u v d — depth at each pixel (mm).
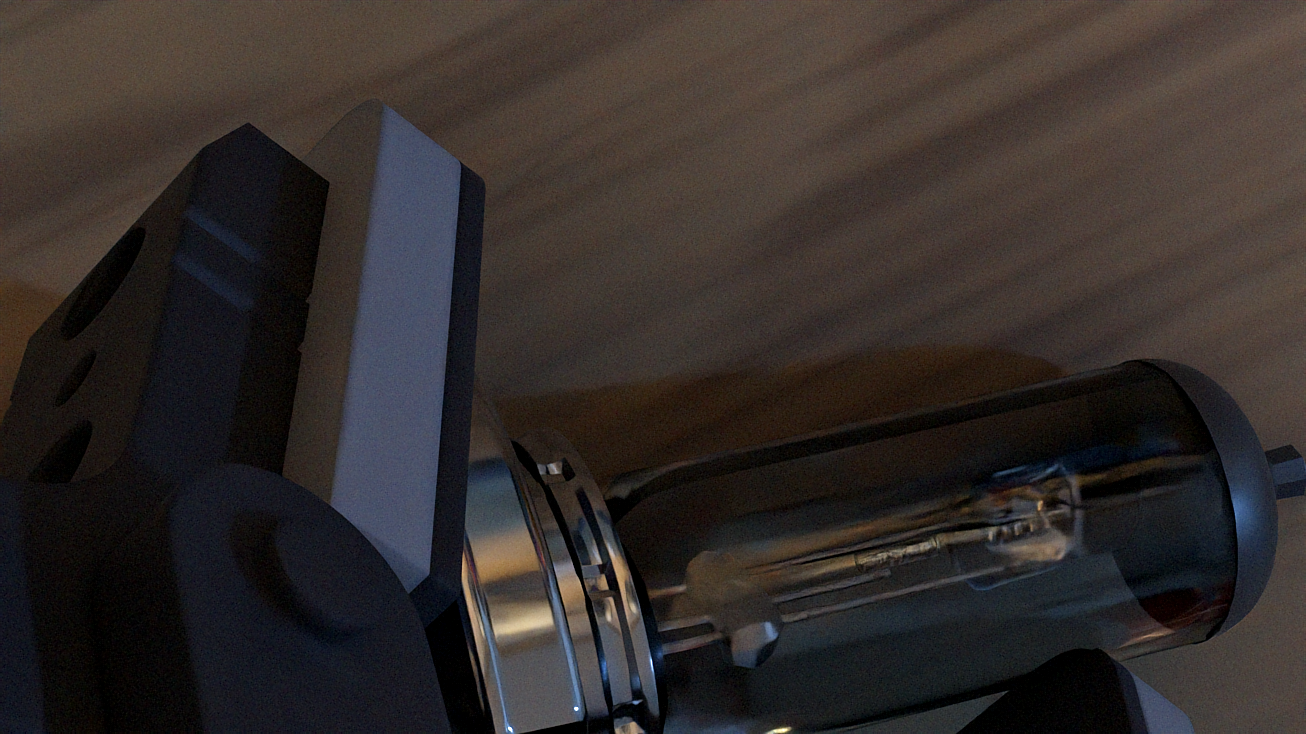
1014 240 166
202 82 159
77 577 97
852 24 162
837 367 168
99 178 160
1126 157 166
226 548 96
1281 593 174
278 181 128
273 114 160
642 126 162
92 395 114
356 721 94
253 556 96
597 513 142
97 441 109
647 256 164
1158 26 163
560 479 145
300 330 120
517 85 161
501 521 133
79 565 97
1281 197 167
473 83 161
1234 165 166
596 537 141
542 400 166
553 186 163
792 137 163
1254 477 155
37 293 162
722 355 167
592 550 141
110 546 100
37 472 114
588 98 162
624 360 166
